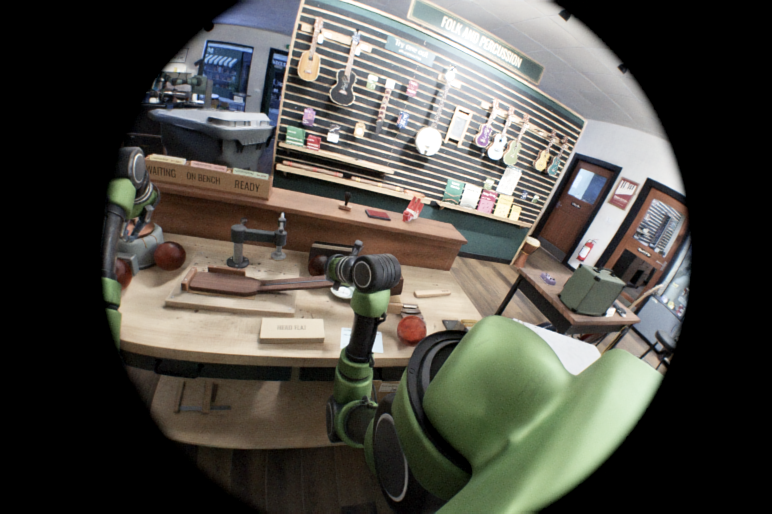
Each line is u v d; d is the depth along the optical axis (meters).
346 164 2.725
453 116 2.686
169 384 0.966
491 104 2.746
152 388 1.077
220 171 0.795
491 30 2.837
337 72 2.248
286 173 2.625
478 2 2.274
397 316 0.859
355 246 0.614
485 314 2.650
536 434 0.129
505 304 2.083
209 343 0.560
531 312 2.979
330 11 1.966
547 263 4.846
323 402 1.165
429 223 1.214
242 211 0.880
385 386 1.175
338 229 1.008
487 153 2.941
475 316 0.998
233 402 1.021
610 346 1.919
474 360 0.168
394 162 2.838
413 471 0.178
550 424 0.128
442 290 1.061
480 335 0.183
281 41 6.485
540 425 0.135
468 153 2.975
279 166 2.420
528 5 1.943
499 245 3.872
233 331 0.612
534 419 0.141
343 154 2.652
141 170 0.363
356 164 2.593
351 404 0.489
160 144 3.174
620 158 4.188
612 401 0.128
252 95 7.021
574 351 1.024
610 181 4.337
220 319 0.628
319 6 1.923
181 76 6.149
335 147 2.596
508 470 0.107
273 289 0.726
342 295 0.853
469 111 2.685
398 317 0.856
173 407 0.876
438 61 2.390
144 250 0.644
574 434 0.105
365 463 1.162
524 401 0.148
